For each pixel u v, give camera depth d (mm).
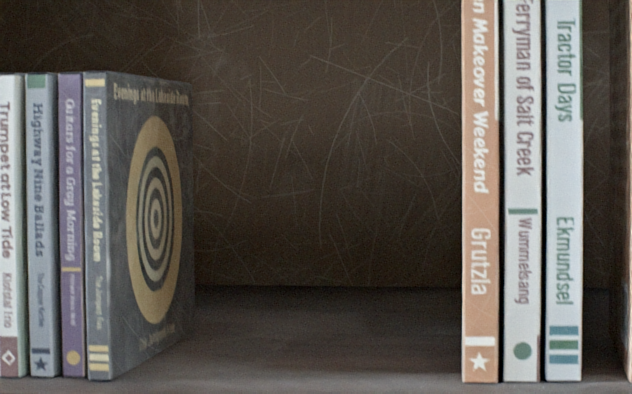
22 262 546
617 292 596
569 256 528
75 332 546
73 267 545
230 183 894
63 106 542
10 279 543
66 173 543
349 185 882
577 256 528
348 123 881
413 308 768
